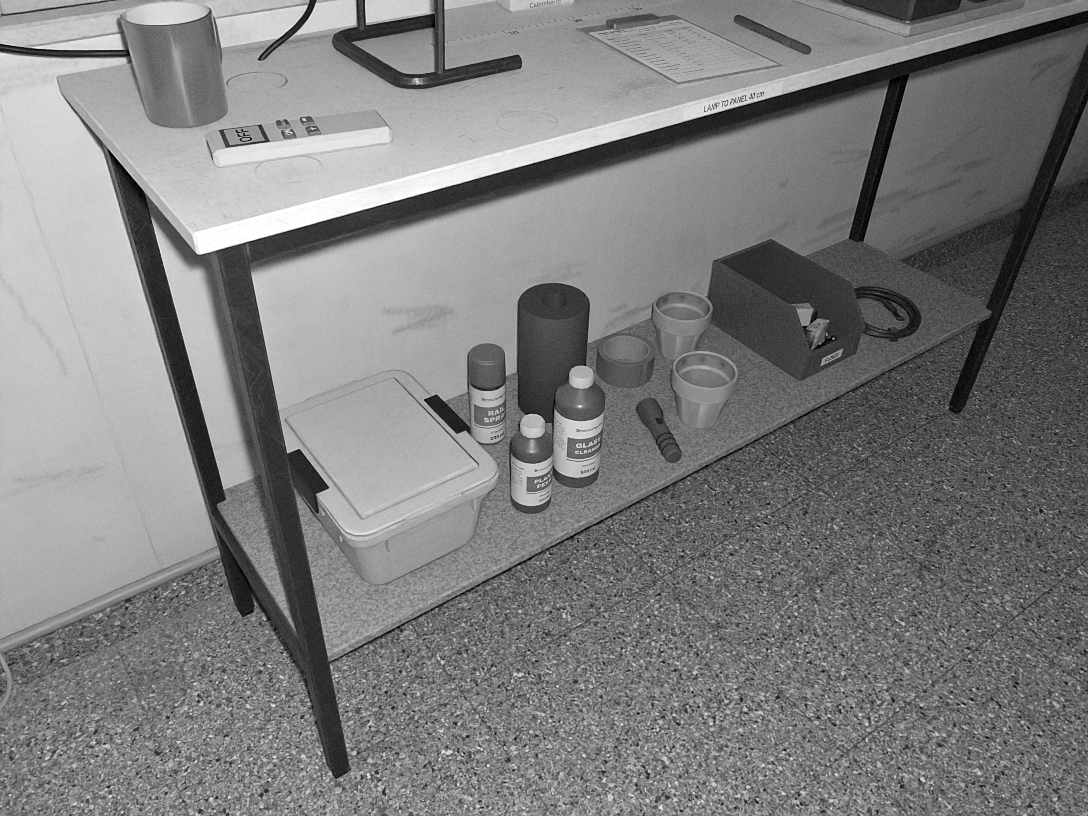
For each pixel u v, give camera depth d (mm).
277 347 1342
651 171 1613
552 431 1471
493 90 968
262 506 1324
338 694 1378
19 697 1360
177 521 1401
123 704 1356
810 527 1675
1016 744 1341
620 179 1578
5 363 1119
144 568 1411
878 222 2157
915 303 1804
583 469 1344
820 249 2070
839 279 1625
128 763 1283
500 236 1484
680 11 1214
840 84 1118
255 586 1231
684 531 1659
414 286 1434
